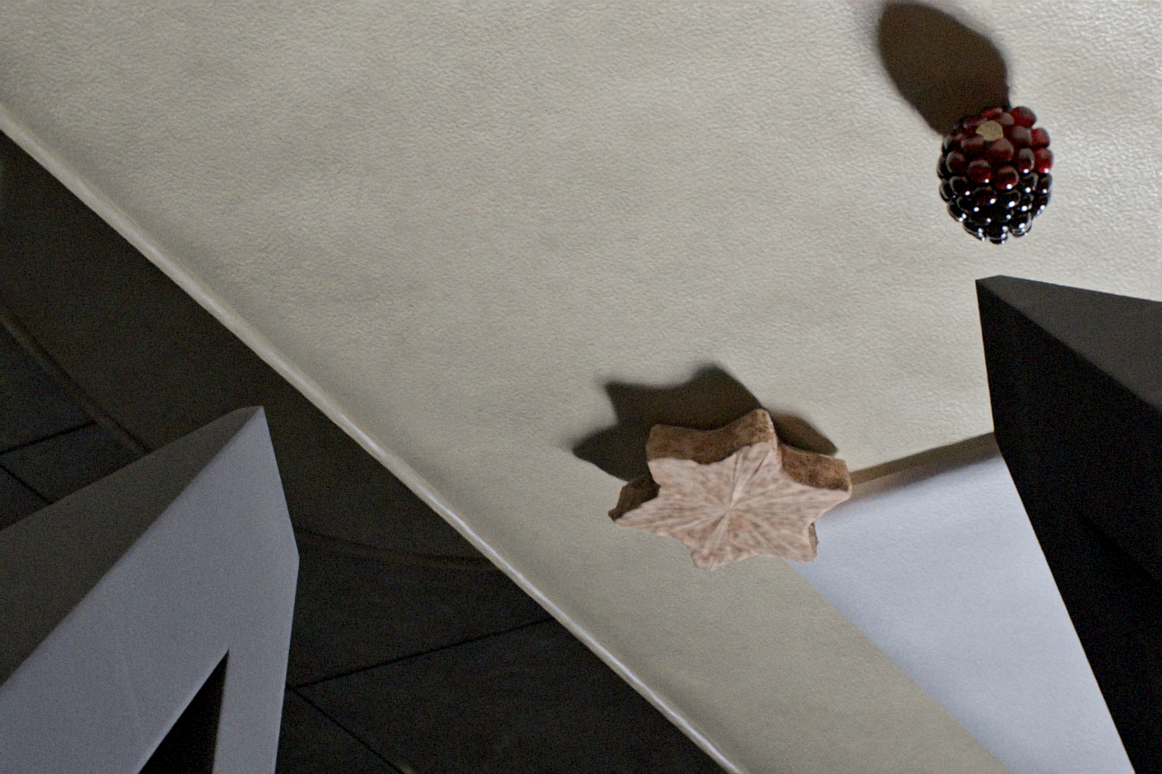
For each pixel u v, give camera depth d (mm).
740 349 612
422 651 2092
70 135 570
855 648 708
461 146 564
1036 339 156
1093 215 570
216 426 168
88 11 539
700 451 630
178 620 150
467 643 2079
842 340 607
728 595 692
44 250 904
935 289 591
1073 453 153
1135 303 156
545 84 547
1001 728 731
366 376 628
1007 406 168
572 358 618
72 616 134
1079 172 560
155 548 148
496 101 552
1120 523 146
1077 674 708
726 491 637
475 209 579
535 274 595
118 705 139
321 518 1025
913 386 619
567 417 636
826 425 632
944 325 601
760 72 542
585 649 2077
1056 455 157
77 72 553
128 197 586
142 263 901
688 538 653
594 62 542
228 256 597
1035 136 537
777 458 627
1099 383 144
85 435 1891
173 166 574
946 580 677
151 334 934
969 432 631
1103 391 143
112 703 138
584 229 582
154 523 148
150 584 146
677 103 550
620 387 626
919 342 606
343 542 1041
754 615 699
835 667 716
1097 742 734
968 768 753
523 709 2152
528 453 648
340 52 544
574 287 598
